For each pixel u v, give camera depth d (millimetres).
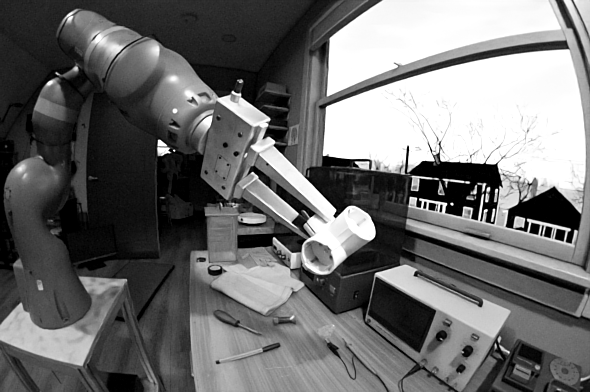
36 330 227
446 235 511
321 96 1315
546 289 267
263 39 1768
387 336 444
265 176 2117
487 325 260
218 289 613
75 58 231
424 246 607
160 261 2280
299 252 837
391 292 446
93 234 1757
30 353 159
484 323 267
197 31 1523
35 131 254
